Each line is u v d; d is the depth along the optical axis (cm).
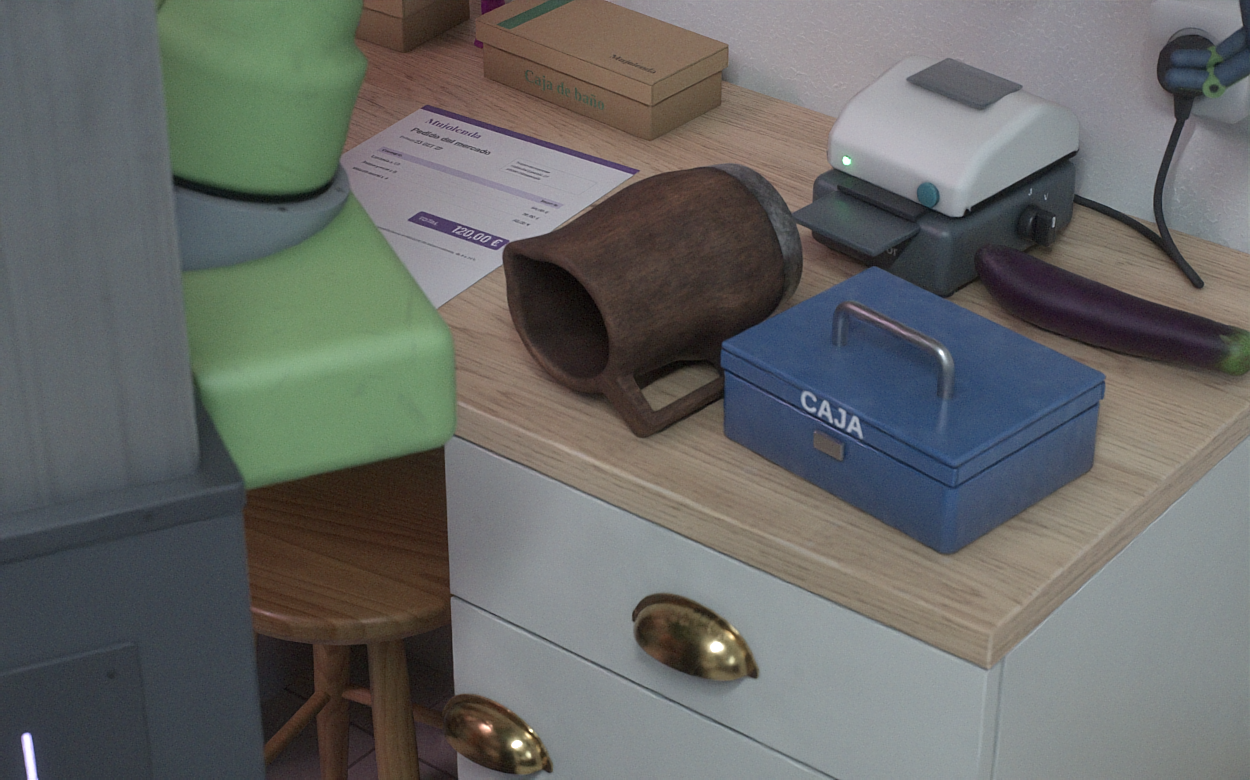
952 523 171.5
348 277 151.2
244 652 139.9
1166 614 188.9
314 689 290.6
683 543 180.2
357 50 155.4
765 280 187.5
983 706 169.4
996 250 196.0
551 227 209.4
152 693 138.9
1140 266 204.4
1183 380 190.8
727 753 186.4
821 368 178.0
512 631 195.4
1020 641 170.5
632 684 189.7
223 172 150.6
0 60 120.8
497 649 197.4
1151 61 201.8
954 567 172.0
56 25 121.0
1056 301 193.2
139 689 138.2
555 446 184.1
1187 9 198.1
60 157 124.2
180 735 140.9
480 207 212.1
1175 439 184.4
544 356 188.3
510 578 193.0
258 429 144.9
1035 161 200.8
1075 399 176.1
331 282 150.7
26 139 123.1
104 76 123.1
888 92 202.6
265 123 150.1
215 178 150.7
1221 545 193.0
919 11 217.9
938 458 169.7
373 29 236.8
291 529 236.8
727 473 180.9
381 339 146.0
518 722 199.1
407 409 147.9
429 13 236.9
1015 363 178.6
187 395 133.0
